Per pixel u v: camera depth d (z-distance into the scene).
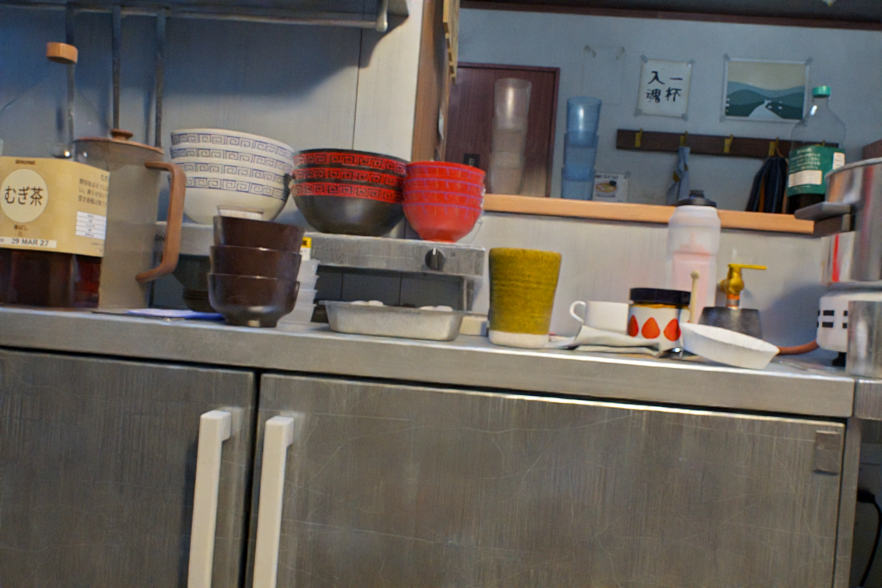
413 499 0.791
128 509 0.810
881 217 0.936
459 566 0.789
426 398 0.790
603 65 3.687
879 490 1.349
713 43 3.654
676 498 0.774
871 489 1.341
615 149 3.685
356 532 0.795
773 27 3.636
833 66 3.620
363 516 0.795
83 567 0.814
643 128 3.676
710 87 3.656
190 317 0.894
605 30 3.686
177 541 0.807
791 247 1.357
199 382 0.805
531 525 0.784
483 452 0.787
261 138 1.204
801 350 1.279
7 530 0.819
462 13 3.729
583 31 3.692
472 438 0.787
